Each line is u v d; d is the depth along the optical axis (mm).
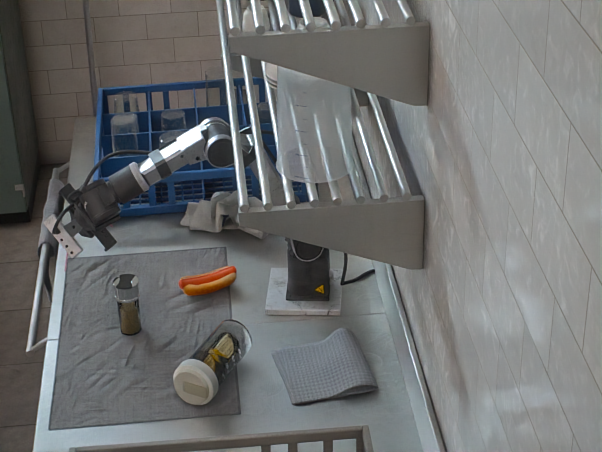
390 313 2469
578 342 1244
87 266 2698
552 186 1300
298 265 2522
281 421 2247
